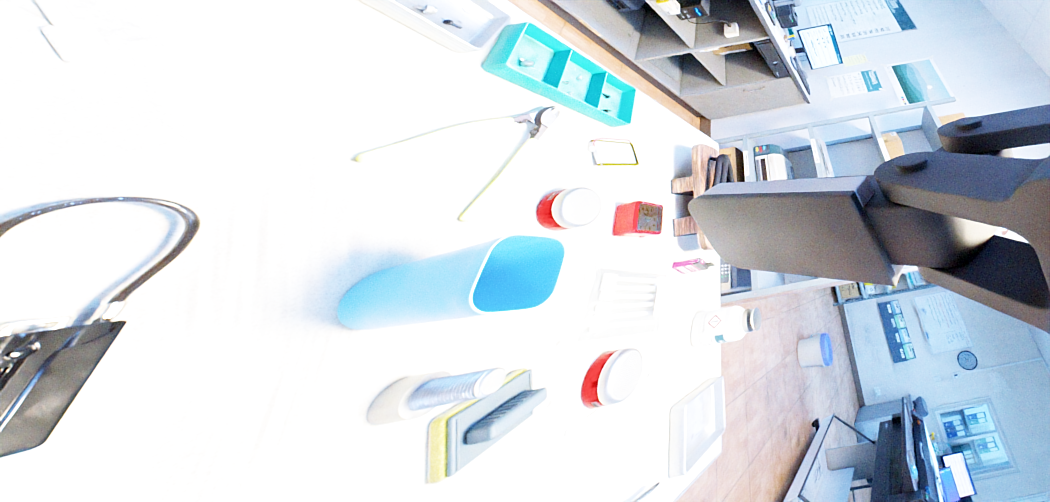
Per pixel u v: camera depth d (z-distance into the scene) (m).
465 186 0.313
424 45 0.318
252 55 0.221
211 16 0.211
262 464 0.182
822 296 4.824
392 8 0.291
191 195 0.186
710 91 2.326
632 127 0.579
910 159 0.051
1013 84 2.670
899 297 5.663
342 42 0.264
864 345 5.298
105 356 0.155
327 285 0.221
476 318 0.290
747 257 0.066
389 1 0.285
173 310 0.172
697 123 2.693
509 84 0.387
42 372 0.137
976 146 0.059
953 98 2.121
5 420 0.129
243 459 0.177
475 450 0.252
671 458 0.433
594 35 1.755
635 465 0.388
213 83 0.204
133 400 0.157
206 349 0.177
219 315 0.183
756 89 2.392
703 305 0.613
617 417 0.385
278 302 0.202
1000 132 0.057
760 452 2.079
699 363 0.552
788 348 3.024
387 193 0.262
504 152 0.357
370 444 0.217
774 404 2.445
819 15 3.485
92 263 0.158
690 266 0.564
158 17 0.194
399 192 0.268
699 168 0.651
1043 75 2.697
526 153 0.365
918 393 4.880
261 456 0.182
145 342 0.164
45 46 0.163
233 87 0.210
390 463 0.222
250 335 0.190
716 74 2.227
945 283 0.050
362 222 0.244
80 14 0.173
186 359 0.172
